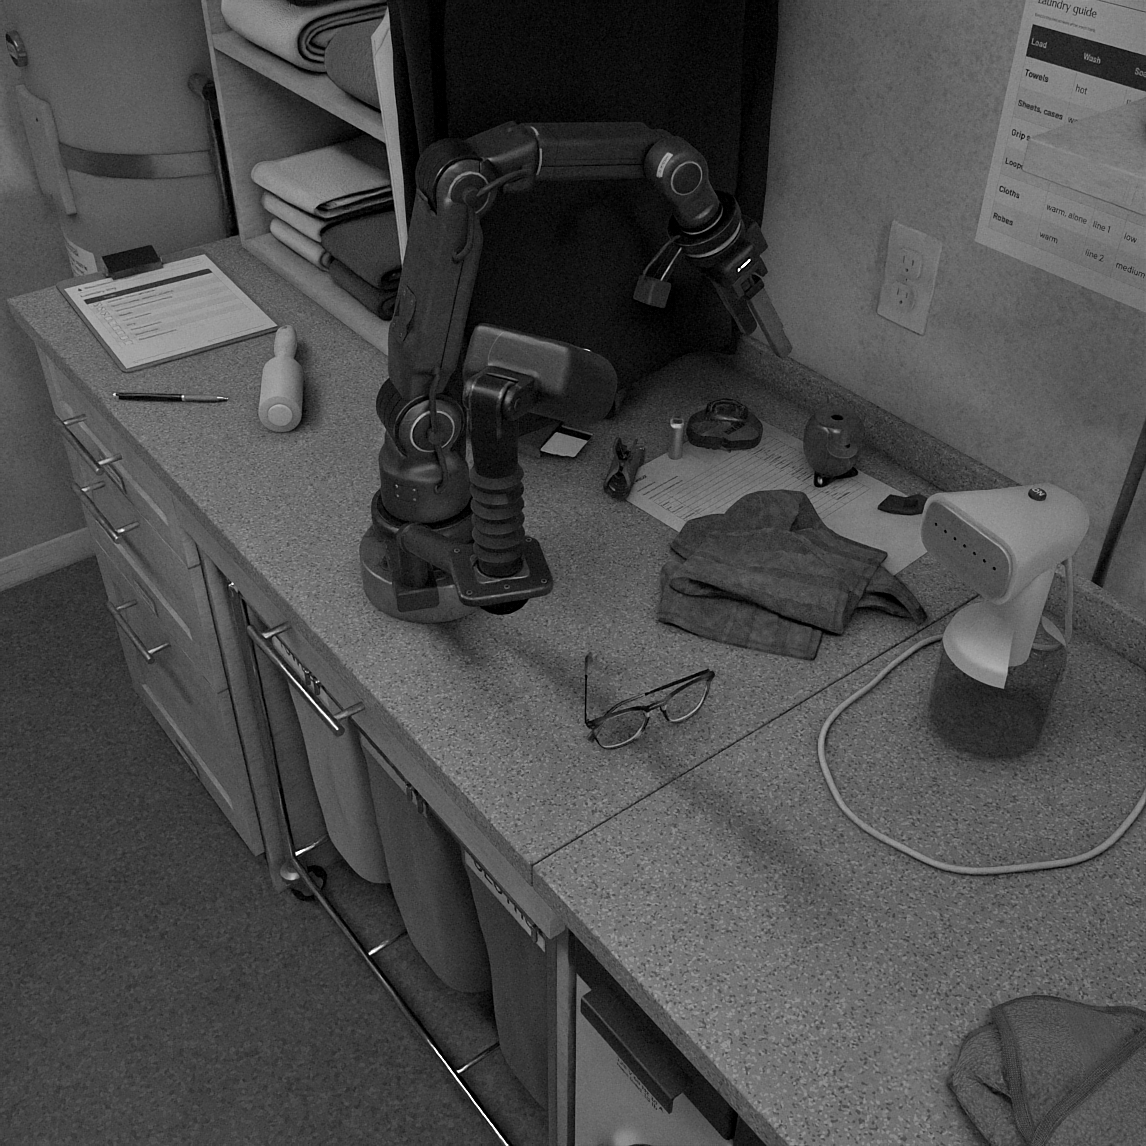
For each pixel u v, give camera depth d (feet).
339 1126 6.005
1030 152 3.120
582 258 4.571
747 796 3.713
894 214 4.664
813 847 3.568
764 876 3.490
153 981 6.607
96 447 6.113
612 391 2.725
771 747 3.864
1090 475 4.416
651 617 4.330
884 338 4.934
